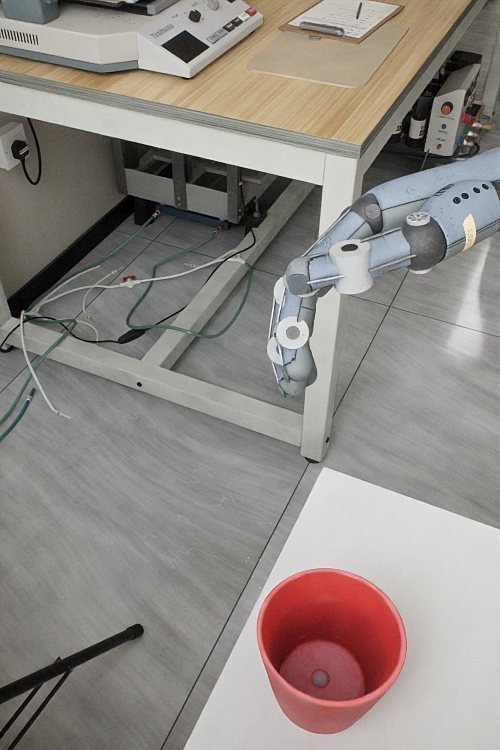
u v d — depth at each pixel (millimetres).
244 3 1330
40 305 1891
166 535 1419
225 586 1340
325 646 600
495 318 1913
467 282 2028
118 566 1369
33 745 1137
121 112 1168
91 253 2121
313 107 1103
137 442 1593
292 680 579
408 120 2332
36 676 976
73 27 1152
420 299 1971
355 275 496
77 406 1671
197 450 1577
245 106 1104
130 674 1220
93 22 1170
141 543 1406
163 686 1205
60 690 1200
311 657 593
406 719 565
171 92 1141
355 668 587
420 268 514
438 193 522
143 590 1333
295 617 576
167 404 1678
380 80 1180
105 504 1472
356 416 1654
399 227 511
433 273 2058
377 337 1855
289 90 1149
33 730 1154
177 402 1612
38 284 1939
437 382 1736
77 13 1201
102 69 1165
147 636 1269
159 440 1598
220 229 2060
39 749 1133
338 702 480
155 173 2219
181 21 1212
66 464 1547
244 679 587
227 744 551
